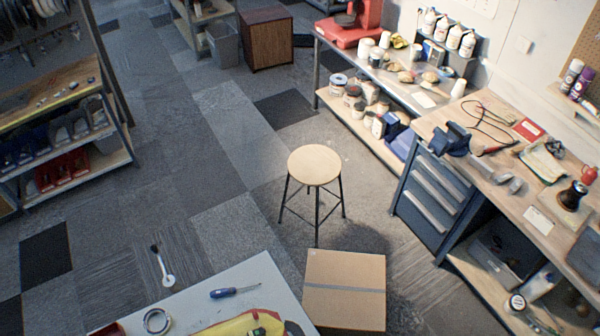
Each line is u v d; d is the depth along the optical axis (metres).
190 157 2.888
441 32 2.106
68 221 2.421
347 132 3.090
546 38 1.586
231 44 3.609
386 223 2.447
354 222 2.456
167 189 2.654
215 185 2.684
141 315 1.131
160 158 2.881
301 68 3.799
